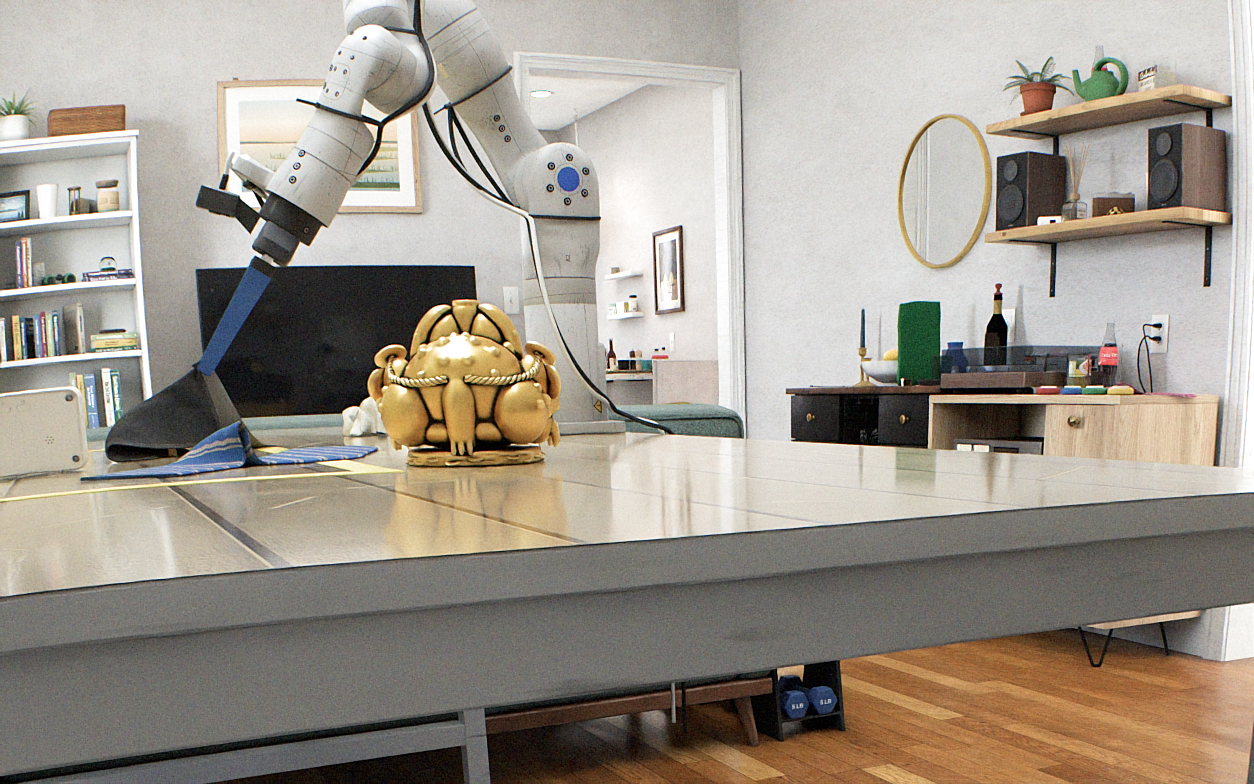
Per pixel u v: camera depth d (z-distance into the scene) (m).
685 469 0.871
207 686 0.425
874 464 0.879
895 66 4.670
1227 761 2.804
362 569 0.429
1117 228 3.675
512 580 0.455
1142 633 4.045
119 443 1.205
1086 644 3.747
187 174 4.725
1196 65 3.432
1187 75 3.473
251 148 4.801
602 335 9.240
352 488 0.756
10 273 4.482
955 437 4.235
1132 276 3.847
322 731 2.484
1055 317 4.177
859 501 0.609
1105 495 0.611
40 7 4.248
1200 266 3.605
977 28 4.224
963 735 3.054
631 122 8.256
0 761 0.400
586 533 0.499
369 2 1.224
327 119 1.215
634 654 0.497
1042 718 3.192
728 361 6.048
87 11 4.330
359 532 0.517
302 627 0.435
